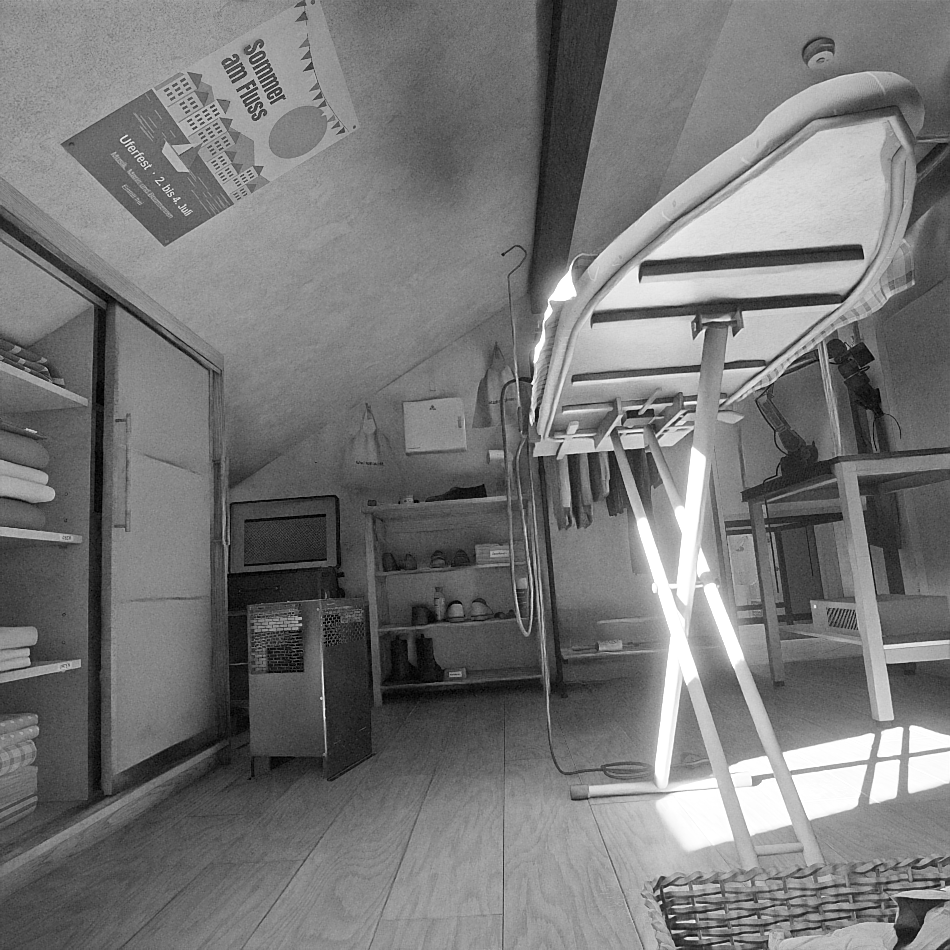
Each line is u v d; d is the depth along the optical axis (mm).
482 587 3337
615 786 1510
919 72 2634
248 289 2070
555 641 3011
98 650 1631
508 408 3434
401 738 2276
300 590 2918
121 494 1633
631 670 3243
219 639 2130
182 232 1688
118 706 1544
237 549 3369
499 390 3463
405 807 1550
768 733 936
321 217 1975
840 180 621
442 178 2169
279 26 1343
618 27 2009
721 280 828
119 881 1222
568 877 1121
